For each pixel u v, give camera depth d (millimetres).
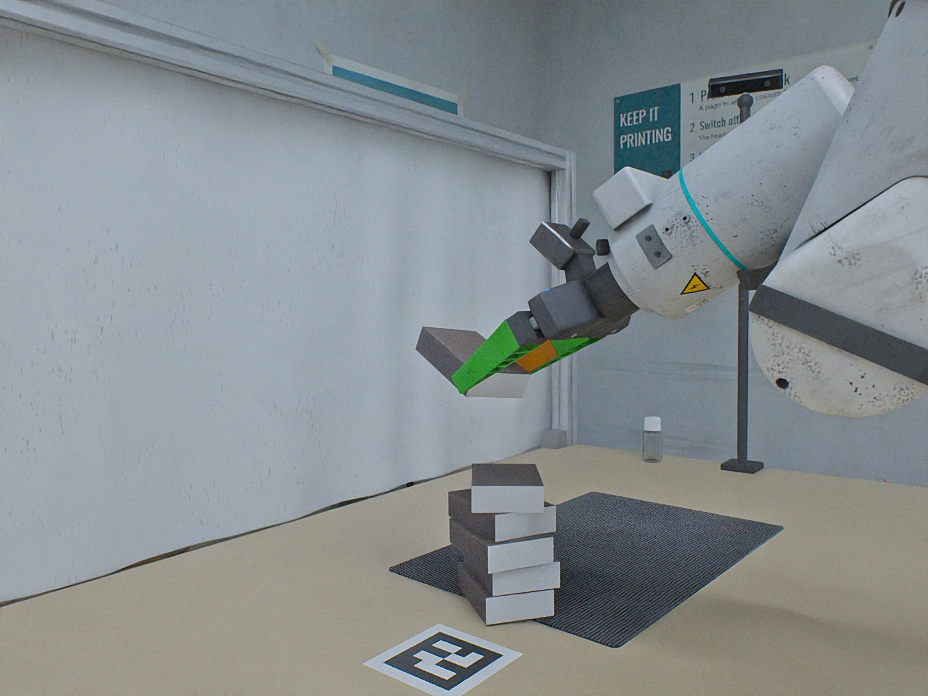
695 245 518
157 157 865
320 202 1062
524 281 1483
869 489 1166
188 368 917
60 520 788
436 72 2320
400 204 1197
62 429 788
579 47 2641
